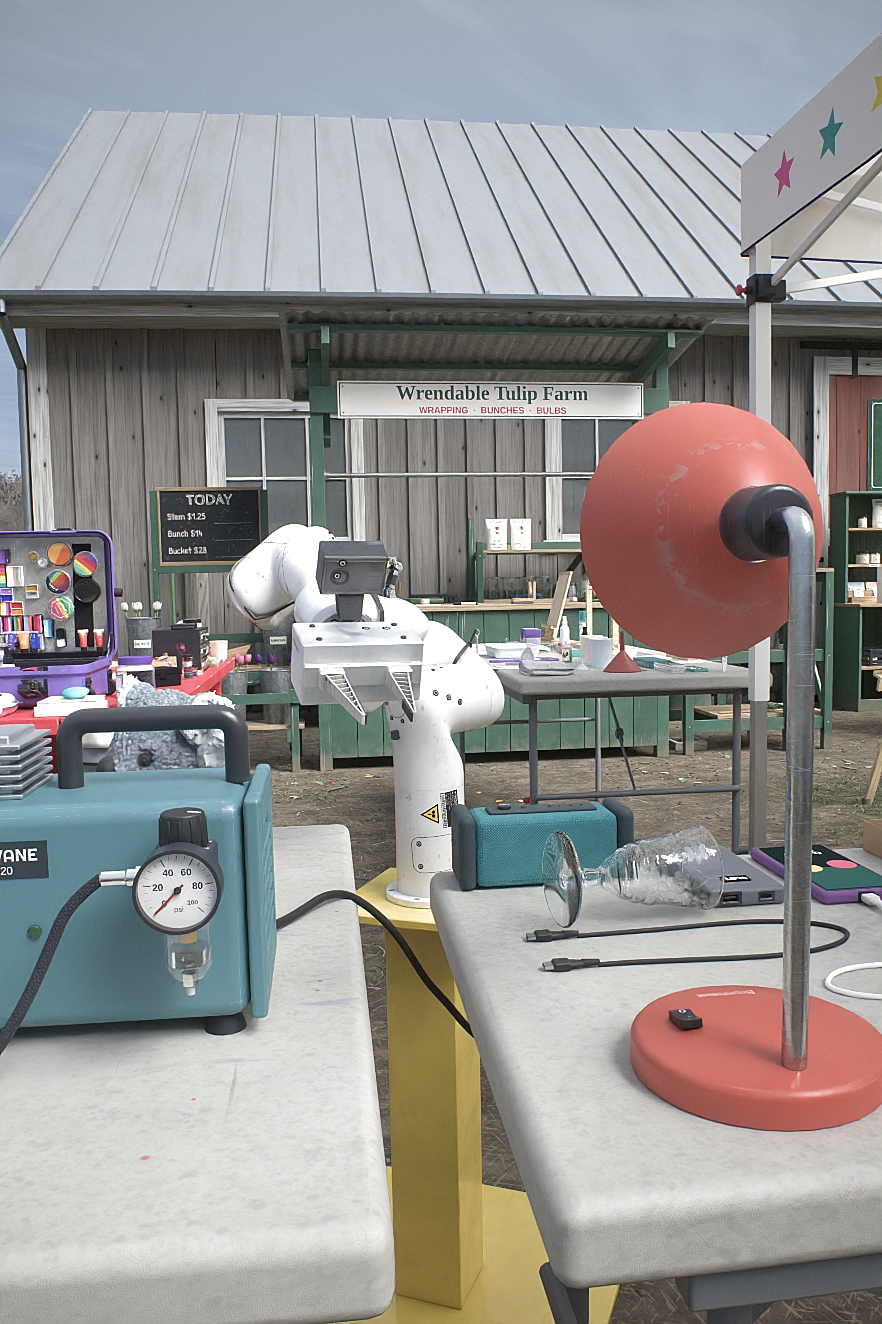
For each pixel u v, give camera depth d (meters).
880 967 0.696
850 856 0.978
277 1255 0.415
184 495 5.941
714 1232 0.443
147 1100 0.532
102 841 0.584
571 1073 0.555
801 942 0.500
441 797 1.330
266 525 5.995
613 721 5.774
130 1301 0.407
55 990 0.588
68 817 0.582
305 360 5.654
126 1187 0.453
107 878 0.553
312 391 5.390
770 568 0.549
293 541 1.320
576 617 5.696
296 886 0.917
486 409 5.514
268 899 0.647
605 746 5.781
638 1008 0.639
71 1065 0.573
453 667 1.370
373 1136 0.499
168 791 0.620
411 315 5.118
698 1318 1.363
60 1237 0.417
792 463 0.561
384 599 1.164
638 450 0.585
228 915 0.597
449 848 1.341
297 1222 0.427
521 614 5.655
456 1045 1.341
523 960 0.726
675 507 0.550
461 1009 1.358
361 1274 0.419
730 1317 0.540
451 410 5.491
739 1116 0.494
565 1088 0.539
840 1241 0.451
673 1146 0.480
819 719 5.970
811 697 0.490
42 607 2.691
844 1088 0.494
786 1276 0.475
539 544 7.745
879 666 7.645
